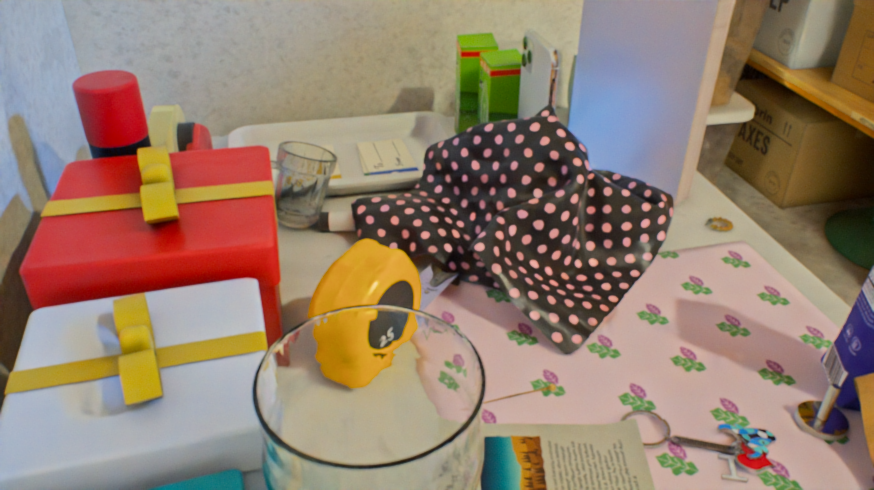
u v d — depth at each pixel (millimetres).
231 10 738
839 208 2146
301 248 602
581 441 431
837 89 1852
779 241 1992
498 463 417
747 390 469
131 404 324
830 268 1886
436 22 791
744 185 2260
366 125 771
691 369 485
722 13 580
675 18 597
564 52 843
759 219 2089
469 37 727
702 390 469
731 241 618
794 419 448
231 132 739
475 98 734
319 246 605
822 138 2034
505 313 533
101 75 521
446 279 549
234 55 762
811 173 2093
